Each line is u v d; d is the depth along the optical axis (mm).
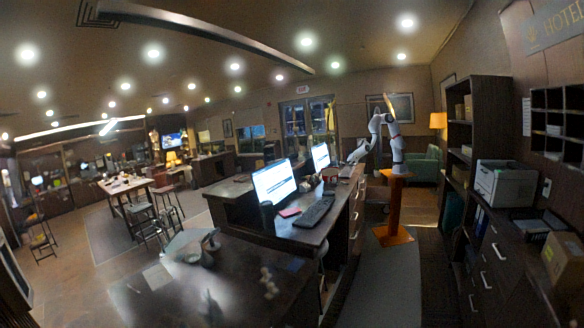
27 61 701
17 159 2449
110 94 2873
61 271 1448
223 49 2457
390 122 1770
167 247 1949
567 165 224
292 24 1978
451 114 1669
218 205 1247
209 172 5540
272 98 5737
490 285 552
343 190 1585
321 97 5028
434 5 1238
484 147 1022
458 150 1590
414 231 2094
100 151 5255
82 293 1230
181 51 2183
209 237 1053
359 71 4263
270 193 1332
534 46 385
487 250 695
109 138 5537
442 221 1911
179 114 8045
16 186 2238
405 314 1055
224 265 951
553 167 407
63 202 3688
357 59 3487
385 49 2821
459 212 1620
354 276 1633
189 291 748
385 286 1408
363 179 2306
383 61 3557
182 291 744
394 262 1677
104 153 5399
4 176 1982
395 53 2984
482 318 497
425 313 992
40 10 394
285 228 1111
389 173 1987
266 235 1077
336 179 1728
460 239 1216
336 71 4478
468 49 1394
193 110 7857
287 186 1526
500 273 498
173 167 5445
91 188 4566
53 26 625
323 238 961
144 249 2336
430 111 3610
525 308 229
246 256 1023
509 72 767
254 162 6705
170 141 7647
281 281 807
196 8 1339
